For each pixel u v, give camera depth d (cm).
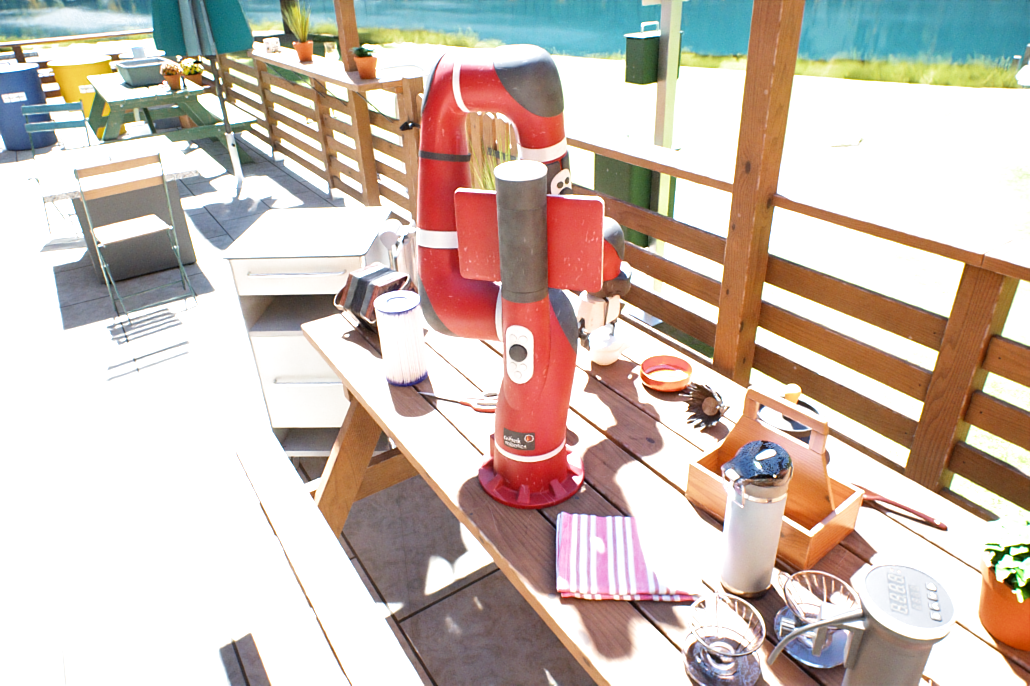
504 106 117.5
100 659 192.3
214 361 333.8
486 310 126.0
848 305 193.3
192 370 327.3
